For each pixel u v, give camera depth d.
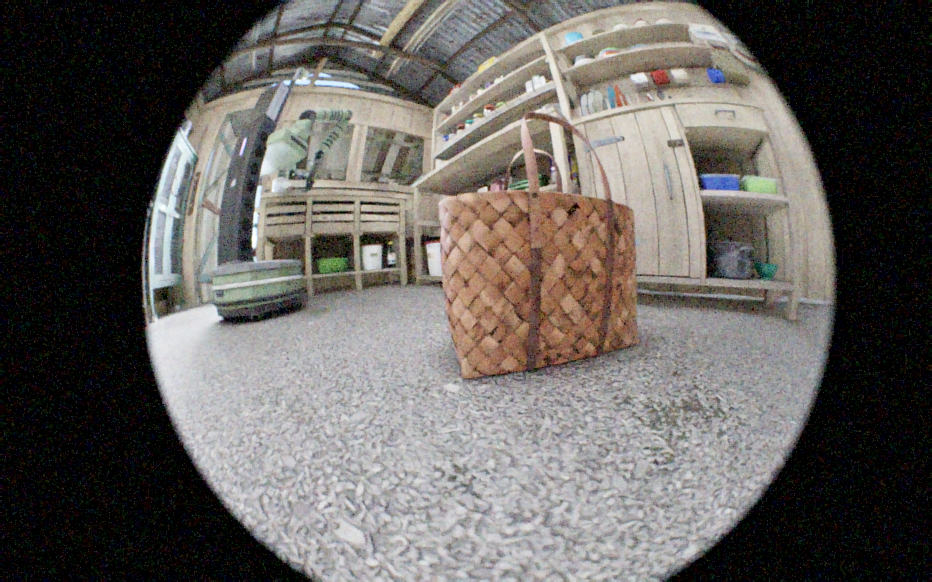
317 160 0.982
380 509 0.092
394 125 2.006
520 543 0.071
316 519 0.051
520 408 0.258
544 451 0.176
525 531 0.083
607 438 0.175
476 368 0.343
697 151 0.539
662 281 0.624
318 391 0.253
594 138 0.725
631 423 0.187
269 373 0.255
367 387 0.295
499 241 0.327
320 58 1.007
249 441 0.086
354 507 0.085
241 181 0.445
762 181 0.238
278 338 0.441
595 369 0.337
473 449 0.186
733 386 0.153
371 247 1.712
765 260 0.414
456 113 1.578
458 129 1.710
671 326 0.471
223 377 0.161
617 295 0.370
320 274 1.365
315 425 0.177
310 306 0.942
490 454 0.178
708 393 0.174
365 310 0.876
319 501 0.073
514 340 0.343
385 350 0.456
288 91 0.543
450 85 1.972
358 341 0.501
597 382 0.296
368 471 0.134
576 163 1.117
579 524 0.079
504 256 0.329
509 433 0.211
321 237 1.558
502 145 1.148
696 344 0.330
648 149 0.573
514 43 1.261
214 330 0.341
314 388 0.258
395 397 0.278
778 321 0.220
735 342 0.265
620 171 0.680
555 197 0.322
